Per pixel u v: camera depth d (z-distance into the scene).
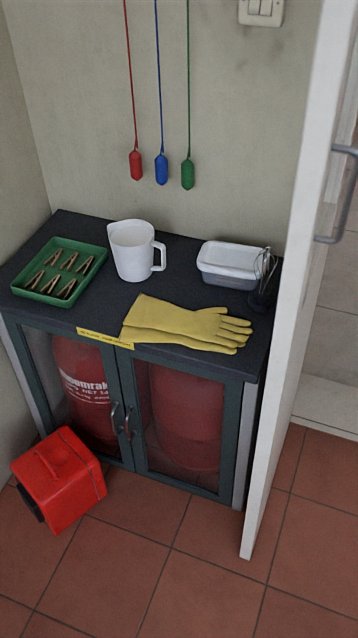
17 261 1.431
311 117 0.605
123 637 1.451
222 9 1.055
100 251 1.429
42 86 1.333
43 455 1.582
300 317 0.935
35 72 1.312
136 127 1.314
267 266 1.168
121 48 1.188
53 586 1.547
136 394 1.435
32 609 1.505
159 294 1.326
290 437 1.873
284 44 1.058
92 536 1.646
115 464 1.787
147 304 1.278
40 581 1.557
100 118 1.335
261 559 1.586
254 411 1.281
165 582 1.547
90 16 1.164
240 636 1.445
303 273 0.763
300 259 0.748
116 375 1.398
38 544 1.633
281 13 0.987
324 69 0.565
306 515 1.676
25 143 1.427
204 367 1.182
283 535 1.634
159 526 1.663
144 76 1.214
